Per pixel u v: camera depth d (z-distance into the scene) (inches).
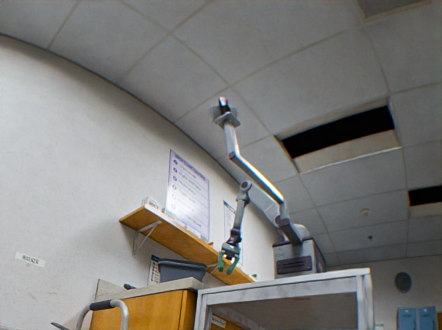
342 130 40.77
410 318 61.35
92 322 52.80
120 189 58.14
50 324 49.50
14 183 45.87
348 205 68.71
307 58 25.77
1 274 45.09
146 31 37.42
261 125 56.86
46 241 49.20
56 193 50.19
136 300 42.15
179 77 50.61
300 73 31.56
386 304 83.07
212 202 77.41
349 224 78.48
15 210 46.14
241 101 51.23
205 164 77.78
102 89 56.87
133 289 43.21
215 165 81.38
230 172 84.99
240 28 27.38
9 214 45.60
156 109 65.82
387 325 81.69
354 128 36.78
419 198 37.60
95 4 30.91
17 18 35.54
